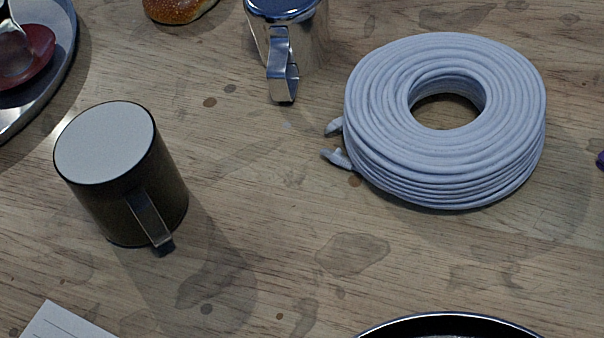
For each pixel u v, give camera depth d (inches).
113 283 22.45
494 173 20.52
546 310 19.50
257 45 26.58
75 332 21.00
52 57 29.90
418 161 20.72
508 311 19.69
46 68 29.50
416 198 21.43
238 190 23.96
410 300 20.43
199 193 24.15
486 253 20.95
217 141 25.49
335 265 21.57
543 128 21.73
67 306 22.18
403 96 22.65
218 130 25.81
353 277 21.21
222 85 27.23
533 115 21.09
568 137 23.06
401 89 22.91
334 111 25.46
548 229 21.08
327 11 25.55
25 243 24.04
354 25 28.13
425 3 28.29
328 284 21.21
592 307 19.29
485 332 18.82
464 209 22.04
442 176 20.59
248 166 24.54
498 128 21.04
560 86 24.47
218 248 22.65
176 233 23.28
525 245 20.89
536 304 19.67
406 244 21.61
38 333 21.17
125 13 31.17
